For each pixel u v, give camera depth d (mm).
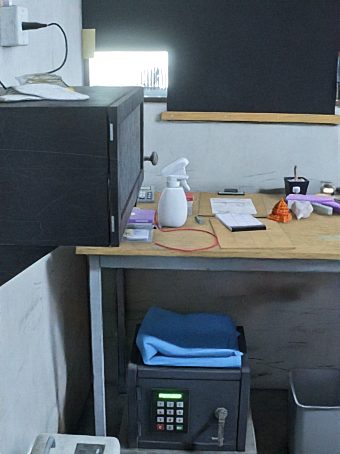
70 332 2155
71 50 2060
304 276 2430
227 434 1913
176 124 2294
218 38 2191
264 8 2150
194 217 2000
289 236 1801
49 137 839
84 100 916
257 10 2153
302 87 2222
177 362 1869
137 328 2138
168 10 2173
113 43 2219
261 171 2323
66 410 2089
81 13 2245
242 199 2215
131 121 1067
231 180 2340
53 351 1882
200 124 2288
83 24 2206
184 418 1894
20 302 1503
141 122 1254
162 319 2060
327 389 2154
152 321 2043
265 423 2332
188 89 2252
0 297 1339
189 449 1936
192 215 2023
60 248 1969
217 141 2302
